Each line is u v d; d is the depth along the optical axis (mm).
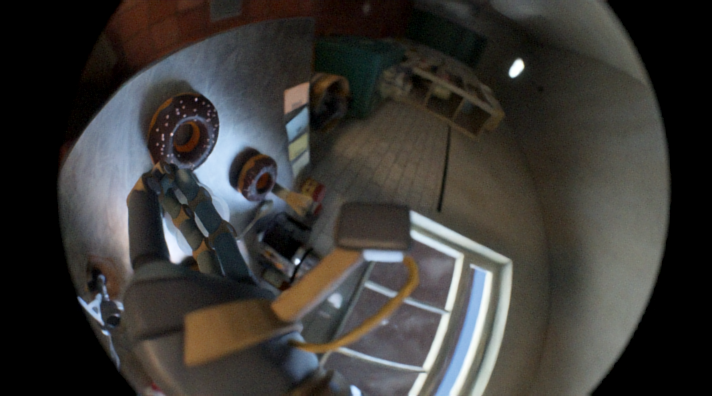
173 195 67
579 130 820
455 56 3276
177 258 170
